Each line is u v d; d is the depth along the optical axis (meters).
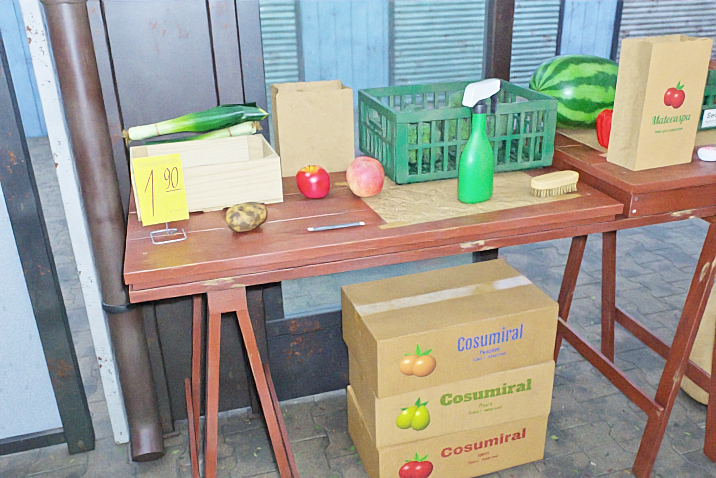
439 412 1.714
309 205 1.401
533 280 2.923
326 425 2.053
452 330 1.611
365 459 1.852
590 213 1.355
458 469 1.806
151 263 1.152
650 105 1.389
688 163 1.484
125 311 1.720
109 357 1.877
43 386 1.877
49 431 1.924
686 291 2.798
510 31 1.847
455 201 1.404
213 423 1.324
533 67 6.514
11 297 1.754
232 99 1.700
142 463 1.916
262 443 1.984
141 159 1.190
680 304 2.699
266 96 1.744
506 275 1.849
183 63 1.660
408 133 1.455
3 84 1.531
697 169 1.443
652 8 6.650
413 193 1.456
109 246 1.646
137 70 1.636
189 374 2.004
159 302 1.887
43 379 1.869
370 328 1.604
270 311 1.991
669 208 1.424
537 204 1.378
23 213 1.653
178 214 1.254
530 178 1.534
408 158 1.580
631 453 1.911
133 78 1.640
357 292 1.775
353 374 1.891
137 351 1.782
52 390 1.889
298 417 2.091
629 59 1.410
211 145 1.536
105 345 1.860
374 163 1.421
